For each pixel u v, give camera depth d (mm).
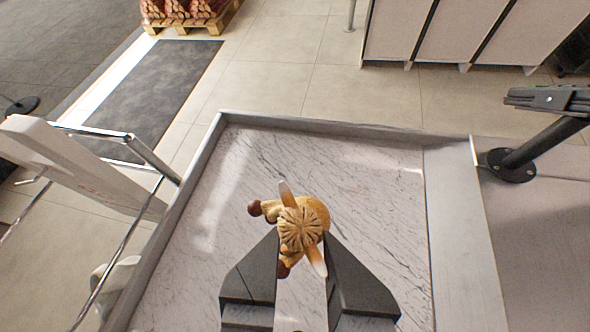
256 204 203
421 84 1699
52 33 3152
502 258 318
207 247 411
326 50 2086
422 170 434
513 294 295
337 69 1921
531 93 309
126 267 632
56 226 1466
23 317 1194
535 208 346
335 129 495
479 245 334
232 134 550
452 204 380
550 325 275
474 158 400
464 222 358
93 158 323
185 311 361
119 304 349
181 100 1972
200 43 2449
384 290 107
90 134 359
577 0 1209
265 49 2229
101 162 335
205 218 441
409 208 399
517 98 332
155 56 2431
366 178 441
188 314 358
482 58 1572
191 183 470
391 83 1747
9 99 2140
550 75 1581
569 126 285
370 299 101
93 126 1945
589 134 1311
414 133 445
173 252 414
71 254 1348
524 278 302
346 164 463
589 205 338
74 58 2669
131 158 1687
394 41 1625
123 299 352
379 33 1605
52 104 2218
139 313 368
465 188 383
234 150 522
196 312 358
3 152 360
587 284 290
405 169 440
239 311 96
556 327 273
